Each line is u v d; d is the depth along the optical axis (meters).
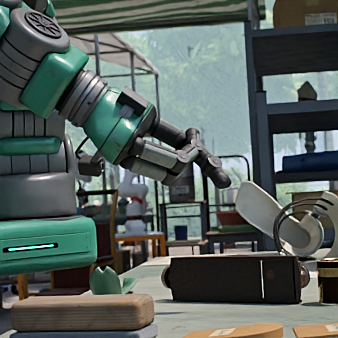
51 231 1.440
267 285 1.056
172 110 28.475
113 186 18.820
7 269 1.380
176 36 30.848
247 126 32.655
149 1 7.793
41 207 1.458
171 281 1.134
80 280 4.619
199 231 21.341
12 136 1.480
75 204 1.521
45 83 0.968
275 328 0.797
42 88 0.971
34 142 1.480
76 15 7.940
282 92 30.782
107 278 1.064
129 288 1.198
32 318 0.837
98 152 1.029
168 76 30.301
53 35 0.970
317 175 3.507
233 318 0.948
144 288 1.318
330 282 1.009
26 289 4.354
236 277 1.080
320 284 1.020
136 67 12.694
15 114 1.465
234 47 28.899
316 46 3.862
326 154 3.699
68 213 1.494
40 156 1.491
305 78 33.780
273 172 3.377
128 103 0.980
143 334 0.816
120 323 0.812
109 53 10.691
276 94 30.704
